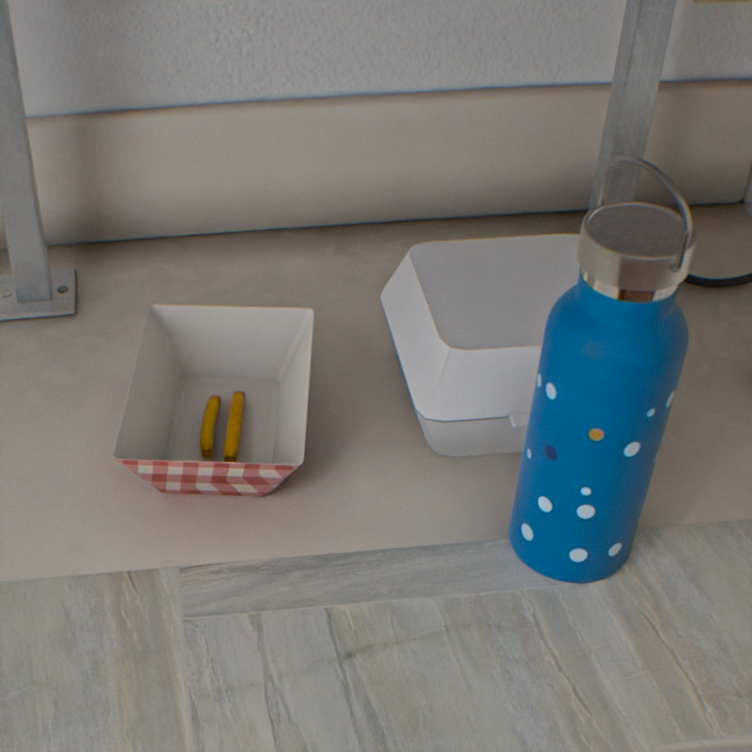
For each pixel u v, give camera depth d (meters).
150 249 0.920
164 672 0.630
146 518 0.712
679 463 0.737
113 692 0.622
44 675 0.631
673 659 0.628
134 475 0.739
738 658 0.628
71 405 0.788
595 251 0.535
